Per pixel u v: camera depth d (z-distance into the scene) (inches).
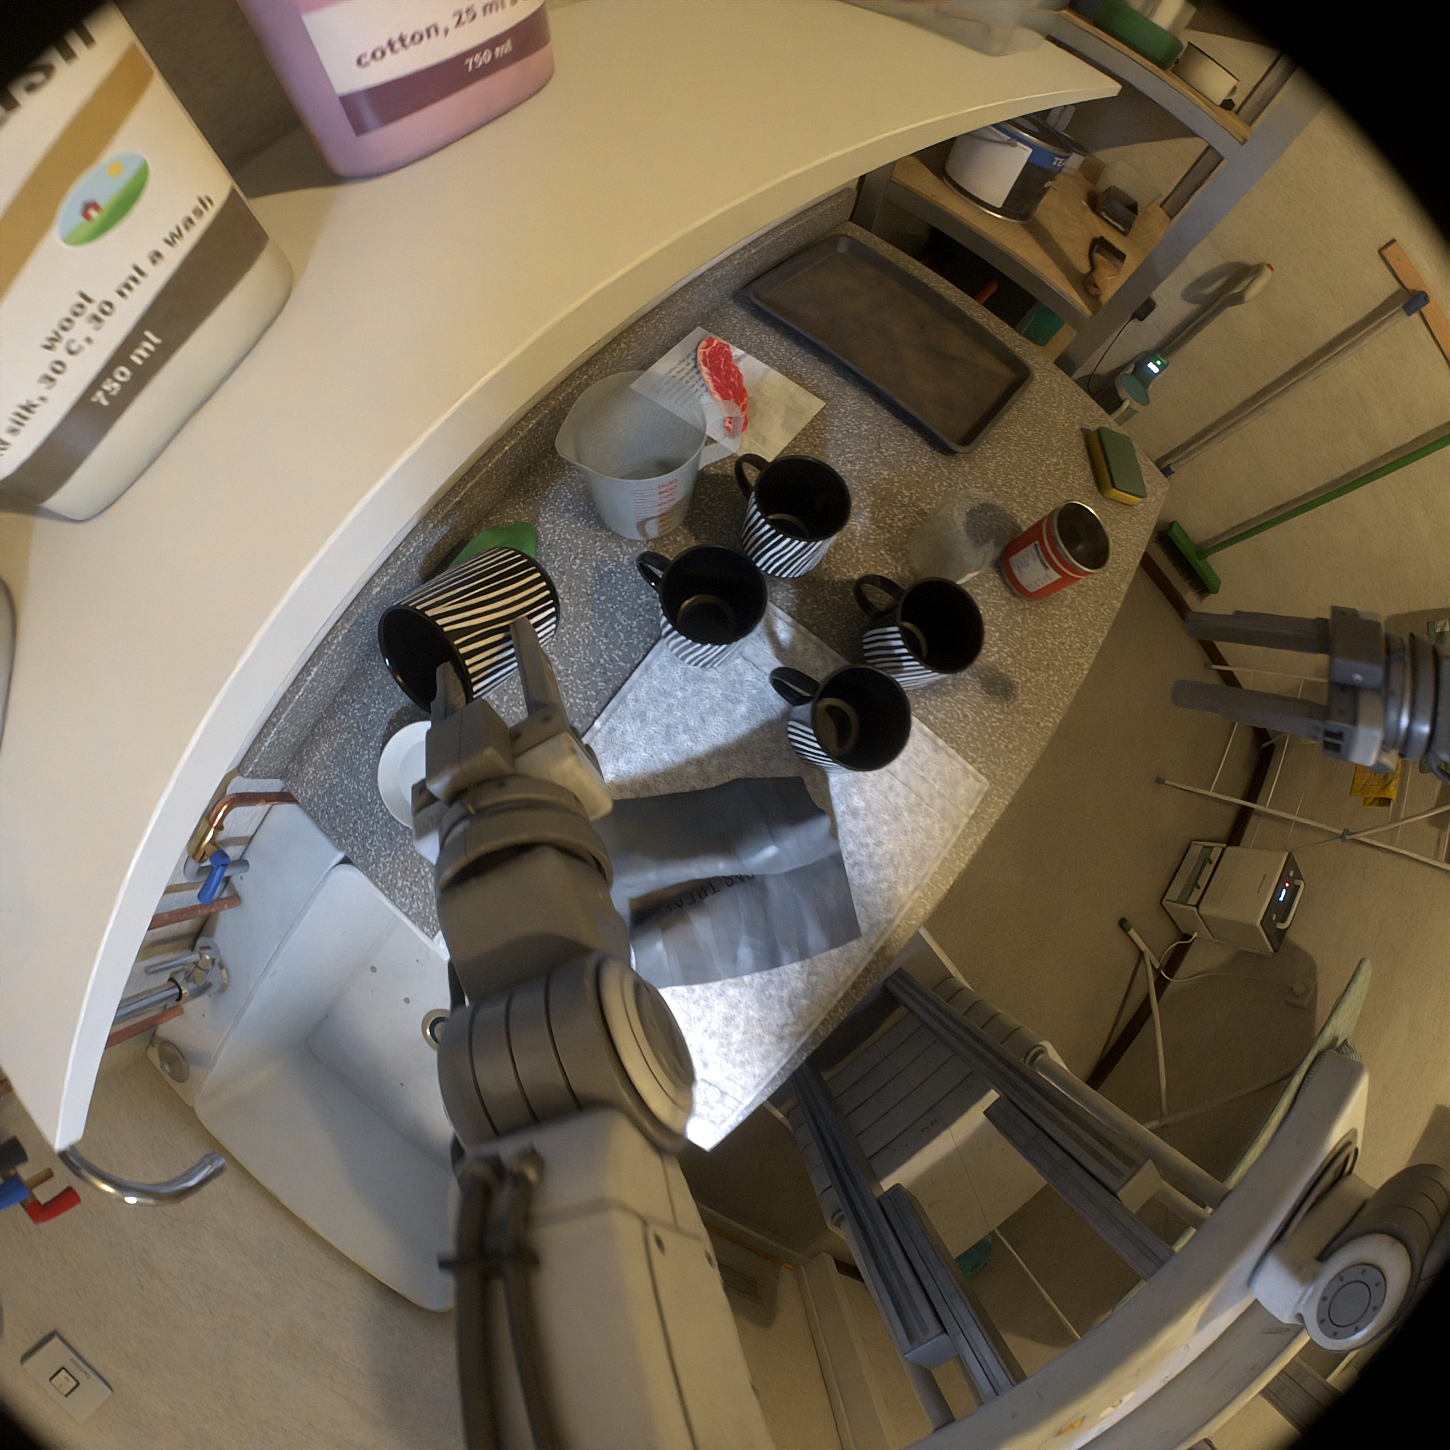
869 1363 33.14
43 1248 6.52
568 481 21.20
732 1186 53.58
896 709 17.12
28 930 3.61
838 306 21.63
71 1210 9.77
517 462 20.11
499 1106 5.10
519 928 7.01
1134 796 55.66
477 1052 5.50
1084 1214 14.59
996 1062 27.80
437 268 3.94
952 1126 30.35
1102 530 16.83
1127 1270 27.43
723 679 20.61
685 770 20.45
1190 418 35.35
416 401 3.85
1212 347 26.71
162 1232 13.53
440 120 3.56
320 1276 18.78
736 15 4.44
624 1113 4.86
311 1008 30.36
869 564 20.99
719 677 20.61
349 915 26.67
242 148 4.04
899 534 21.06
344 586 4.33
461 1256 3.29
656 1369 2.43
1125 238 18.33
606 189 3.99
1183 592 53.91
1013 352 20.57
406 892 20.40
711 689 20.59
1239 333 22.80
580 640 20.86
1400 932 20.24
